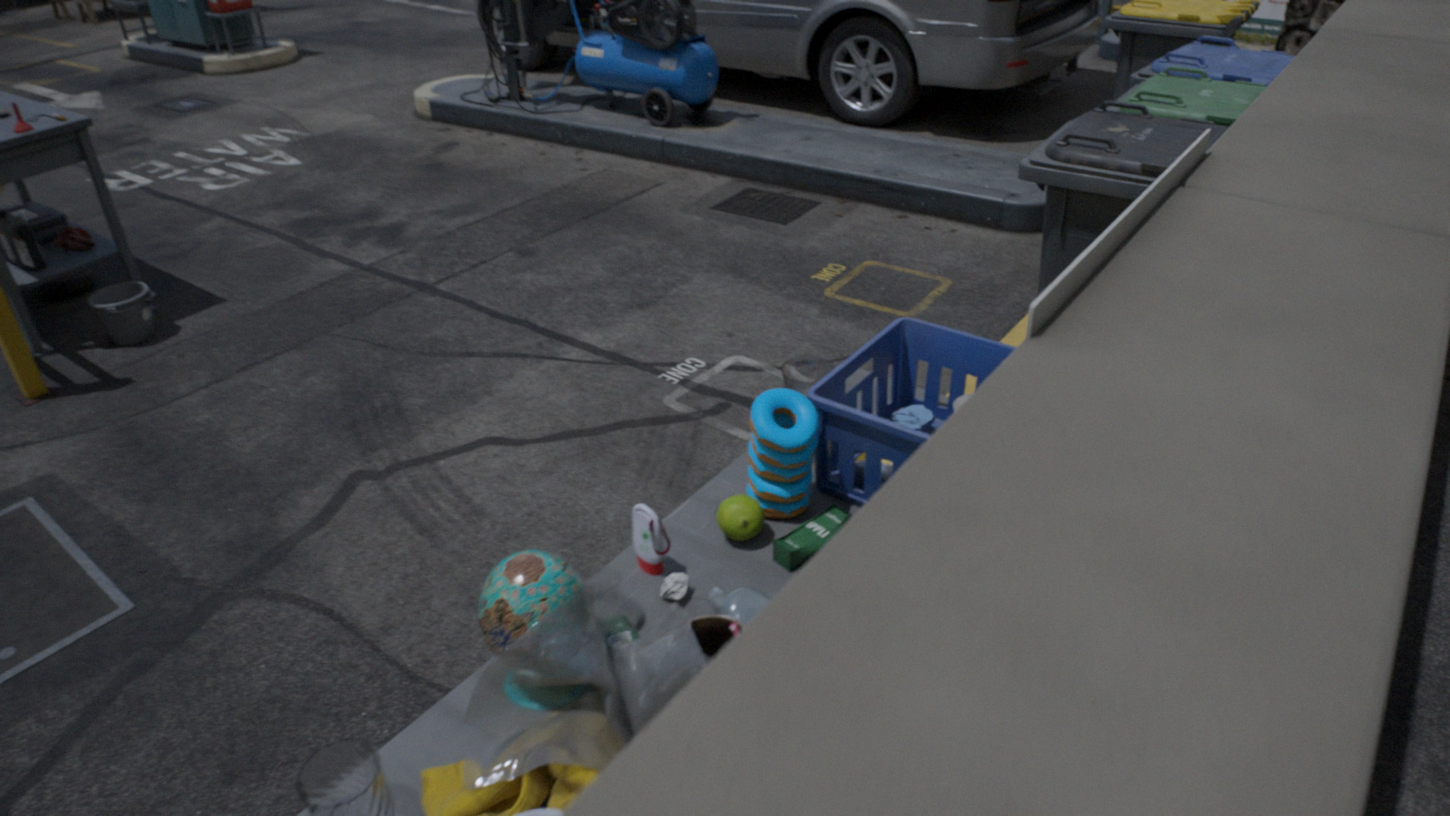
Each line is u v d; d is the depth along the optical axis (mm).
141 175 5813
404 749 1064
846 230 4626
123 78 8305
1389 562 381
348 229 4865
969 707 329
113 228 3893
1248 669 337
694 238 4598
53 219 4050
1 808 1992
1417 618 2344
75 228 4027
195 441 3221
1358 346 533
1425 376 503
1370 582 372
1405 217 698
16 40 10443
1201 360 525
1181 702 326
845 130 5534
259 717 2205
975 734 319
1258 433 463
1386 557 384
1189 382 505
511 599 1029
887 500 428
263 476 3035
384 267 4424
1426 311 567
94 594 2570
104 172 5908
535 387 3456
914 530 410
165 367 3673
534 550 1078
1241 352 531
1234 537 398
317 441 3199
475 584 2580
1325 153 828
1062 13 6073
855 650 353
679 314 3915
